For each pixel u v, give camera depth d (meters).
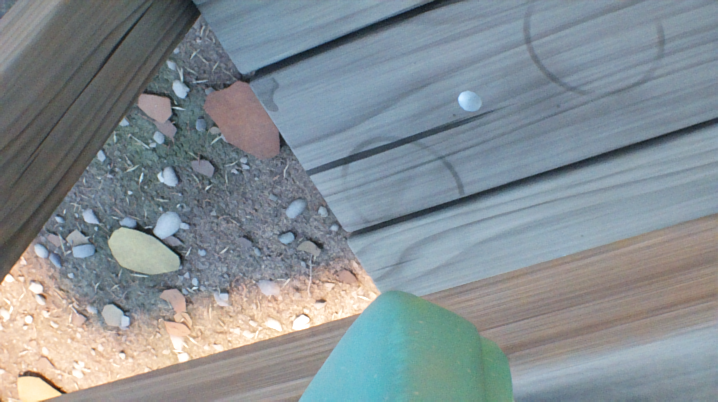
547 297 0.308
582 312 0.297
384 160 0.972
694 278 0.287
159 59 0.923
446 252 0.999
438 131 0.947
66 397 0.387
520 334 0.303
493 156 0.945
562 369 0.289
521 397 0.294
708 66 0.866
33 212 0.806
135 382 0.374
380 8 0.910
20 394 1.594
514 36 0.893
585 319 0.295
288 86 0.961
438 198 0.976
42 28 0.849
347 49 0.933
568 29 0.879
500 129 0.932
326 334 0.343
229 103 1.297
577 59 0.889
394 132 0.957
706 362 0.276
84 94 0.862
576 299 0.302
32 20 0.873
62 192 0.828
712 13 0.846
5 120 0.807
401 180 0.977
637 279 0.296
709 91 0.874
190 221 1.390
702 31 0.854
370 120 0.957
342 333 0.340
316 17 0.927
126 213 1.411
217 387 0.350
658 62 0.874
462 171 0.959
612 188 0.933
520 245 0.978
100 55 0.881
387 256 1.016
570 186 0.941
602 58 0.883
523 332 0.303
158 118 1.333
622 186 0.930
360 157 0.976
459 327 0.132
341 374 0.136
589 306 0.298
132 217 1.412
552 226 0.962
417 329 0.130
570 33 0.881
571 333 0.294
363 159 0.976
